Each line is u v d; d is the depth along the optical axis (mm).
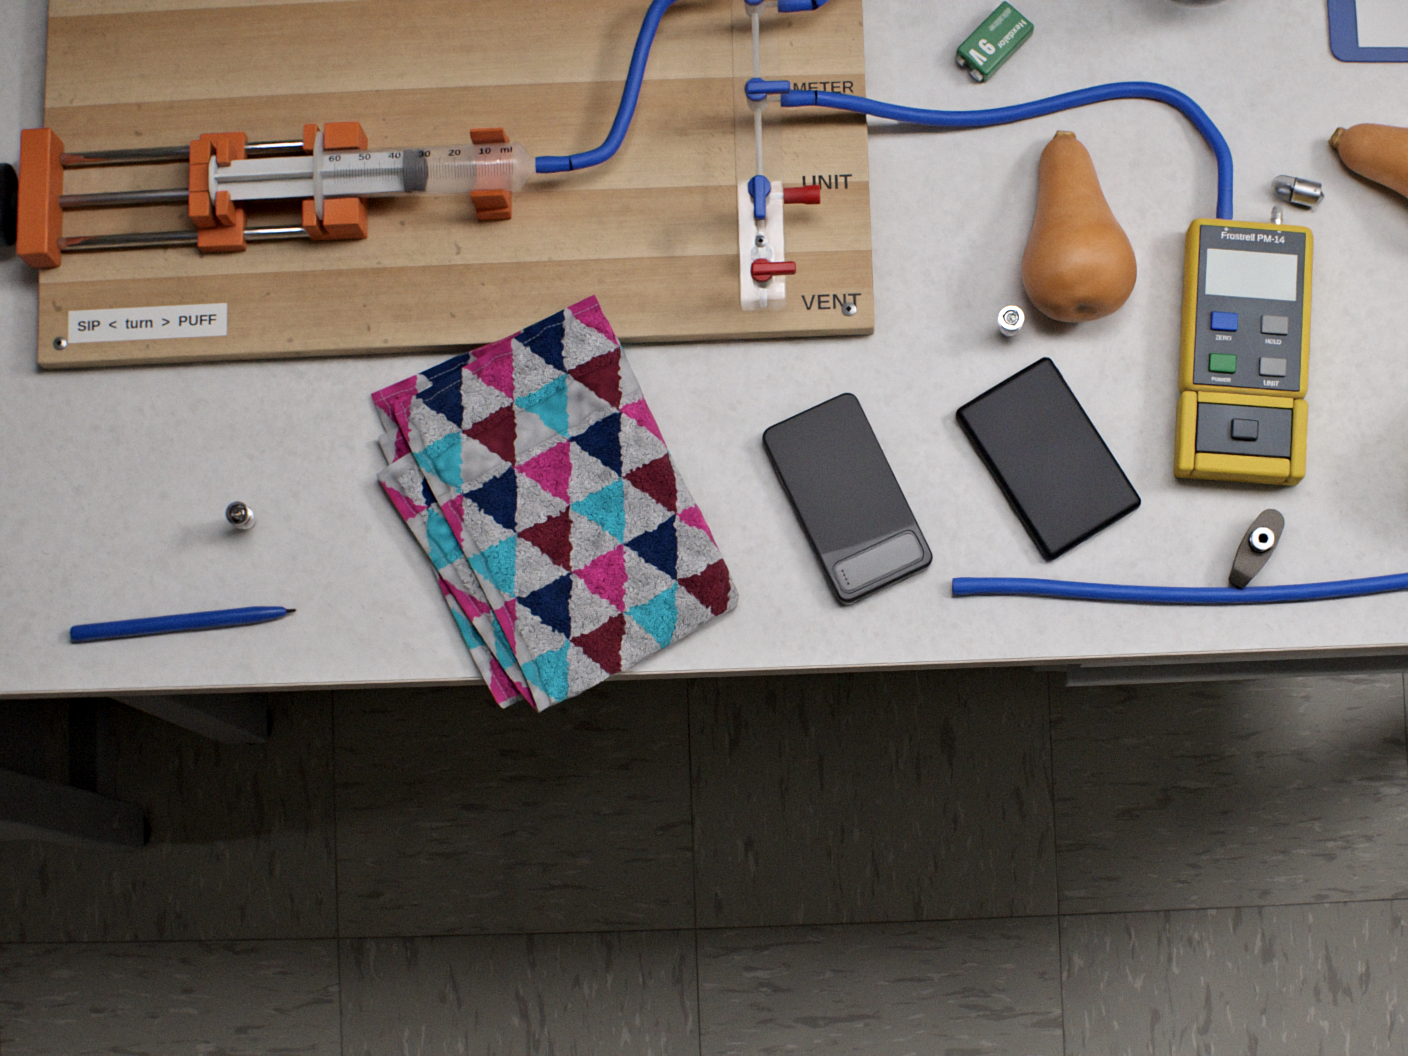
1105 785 2495
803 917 2476
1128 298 1777
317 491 1754
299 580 1746
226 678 1736
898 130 1791
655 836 2484
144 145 1765
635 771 2491
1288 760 2500
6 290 1769
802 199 1728
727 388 1766
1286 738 2503
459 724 2495
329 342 1749
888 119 1792
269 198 1761
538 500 1738
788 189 1729
